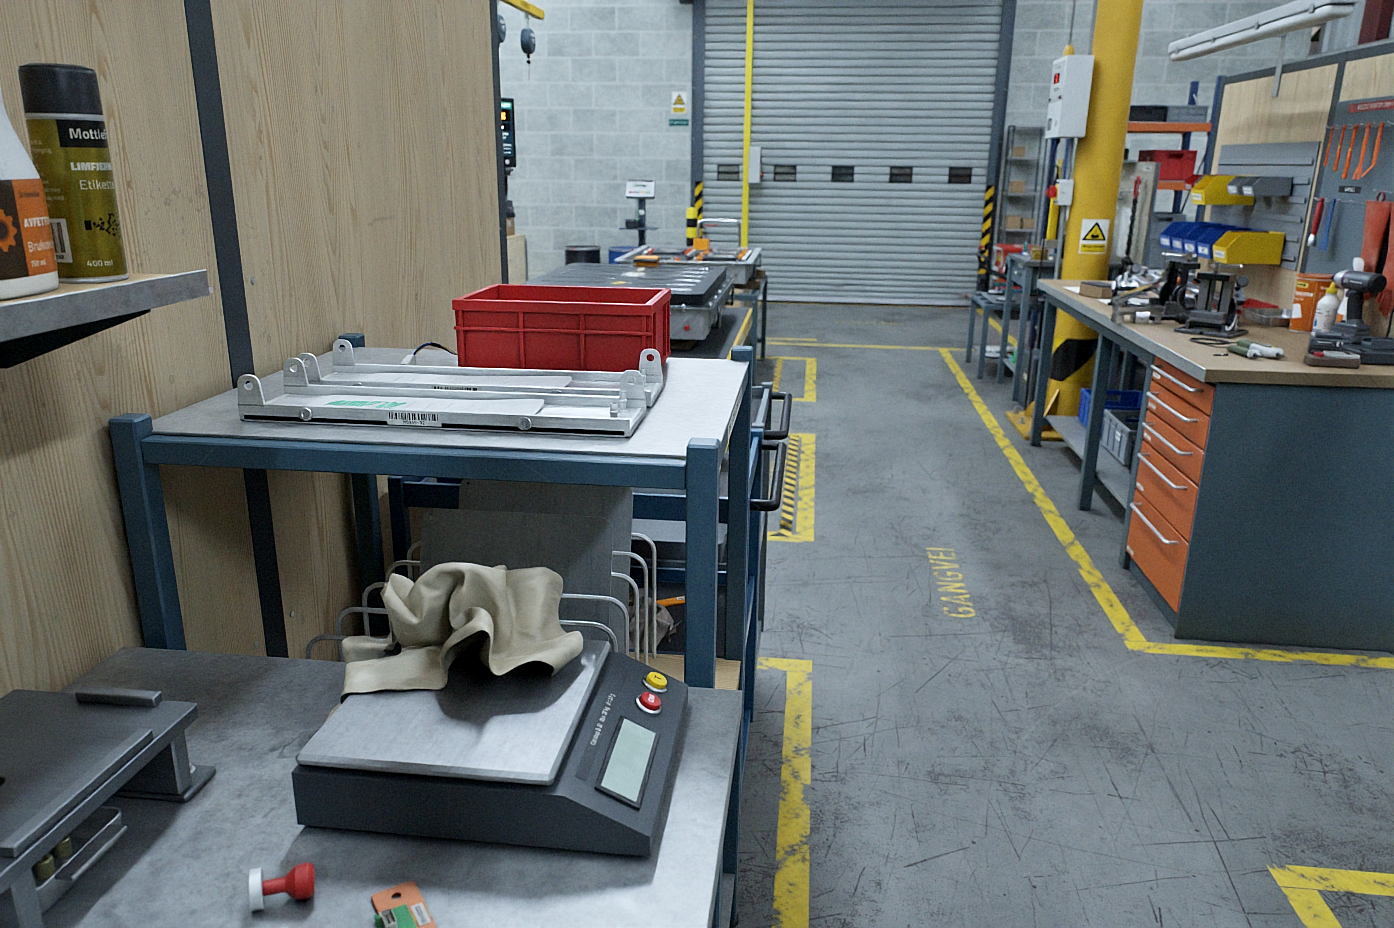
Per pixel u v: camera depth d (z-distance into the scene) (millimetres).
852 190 10437
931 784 2476
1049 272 6262
